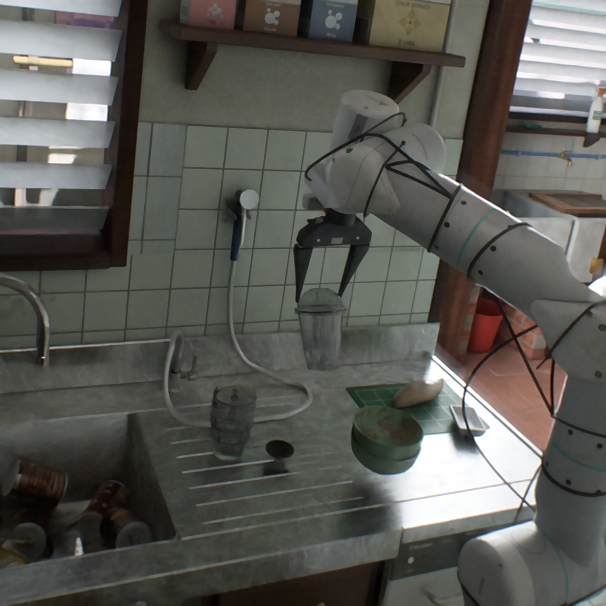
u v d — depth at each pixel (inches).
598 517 41.00
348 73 71.27
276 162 70.93
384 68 72.56
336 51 62.77
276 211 72.47
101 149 194.59
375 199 42.57
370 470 63.54
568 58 175.29
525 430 137.13
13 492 61.51
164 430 65.11
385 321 81.46
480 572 41.87
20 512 61.01
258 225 72.18
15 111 183.91
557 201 165.14
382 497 60.34
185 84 65.49
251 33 60.65
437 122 76.68
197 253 70.66
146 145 65.74
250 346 75.43
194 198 68.88
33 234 68.64
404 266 80.23
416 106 75.18
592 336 36.28
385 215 43.16
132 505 66.02
